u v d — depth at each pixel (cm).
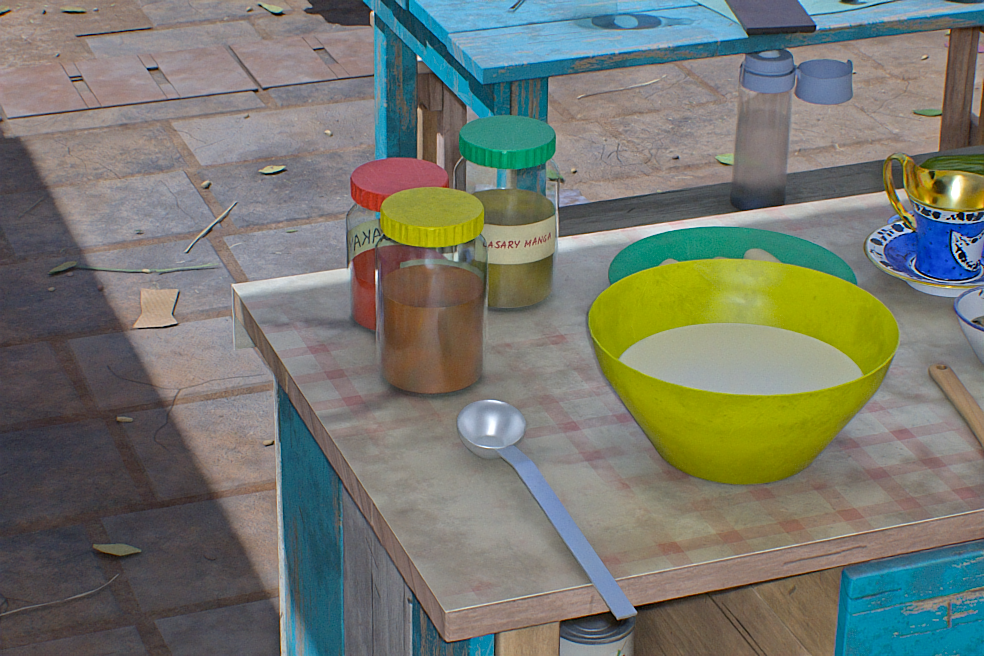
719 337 186.2
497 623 164.7
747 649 193.4
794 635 185.3
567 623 211.6
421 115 407.6
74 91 488.9
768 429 170.6
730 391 178.5
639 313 185.8
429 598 165.8
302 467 201.9
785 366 182.1
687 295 187.8
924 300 205.3
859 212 221.3
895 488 177.6
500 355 195.4
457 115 393.6
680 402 170.4
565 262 211.0
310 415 188.5
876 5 321.0
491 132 199.3
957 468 180.3
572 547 168.0
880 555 174.0
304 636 209.6
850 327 184.2
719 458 174.4
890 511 174.7
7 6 532.2
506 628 165.1
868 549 173.3
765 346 184.9
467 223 183.7
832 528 172.5
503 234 198.7
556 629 167.8
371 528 184.9
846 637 175.3
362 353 195.4
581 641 209.0
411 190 188.7
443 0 320.2
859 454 182.0
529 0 320.7
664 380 179.9
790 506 175.1
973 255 205.7
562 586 165.4
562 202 444.1
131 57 506.3
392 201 186.8
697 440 173.1
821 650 180.9
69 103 483.1
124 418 369.6
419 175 196.1
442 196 187.7
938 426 185.9
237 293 204.8
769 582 187.7
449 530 171.6
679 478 178.5
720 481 177.2
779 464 175.3
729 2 317.5
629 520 173.1
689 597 203.0
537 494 172.6
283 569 214.0
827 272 205.5
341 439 182.9
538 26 312.1
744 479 176.6
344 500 191.1
